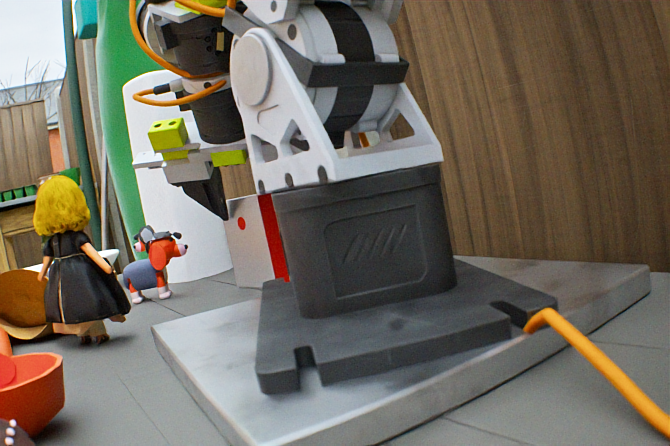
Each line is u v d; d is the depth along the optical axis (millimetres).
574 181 443
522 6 439
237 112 429
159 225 662
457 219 570
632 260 398
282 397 192
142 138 653
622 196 396
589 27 382
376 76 276
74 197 380
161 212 656
